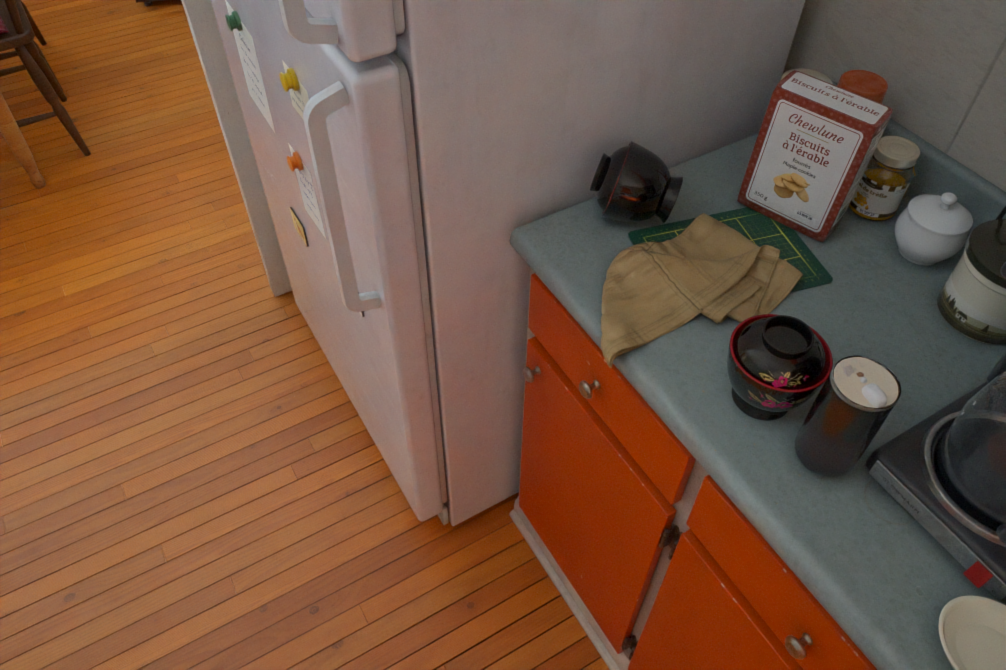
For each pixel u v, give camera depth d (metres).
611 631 1.527
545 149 1.117
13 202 2.560
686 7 1.073
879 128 1.003
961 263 1.005
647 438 1.069
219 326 2.218
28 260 2.385
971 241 0.980
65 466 1.919
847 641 0.843
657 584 1.285
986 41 1.033
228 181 2.639
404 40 0.905
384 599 1.709
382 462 1.934
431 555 1.776
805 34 1.282
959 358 1.003
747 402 0.912
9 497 1.863
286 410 2.033
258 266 2.376
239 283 2.330
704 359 0.999
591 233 1.152
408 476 1.591
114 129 2.826
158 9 3.401
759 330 0.888
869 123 0.996
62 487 1.882
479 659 1.628
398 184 1.019
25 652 1.632
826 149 1.050
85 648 1.637
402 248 1.102
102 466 1.920
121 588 1.721
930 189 1.169
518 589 1.726
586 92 1.083
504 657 1.632
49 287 2.312
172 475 1.905
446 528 1.820
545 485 1.536
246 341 2.183
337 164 1.098
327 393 2.069
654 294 1.056
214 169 2.681
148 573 1.744
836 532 0.844
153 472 1.910
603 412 1.163
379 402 1.553
